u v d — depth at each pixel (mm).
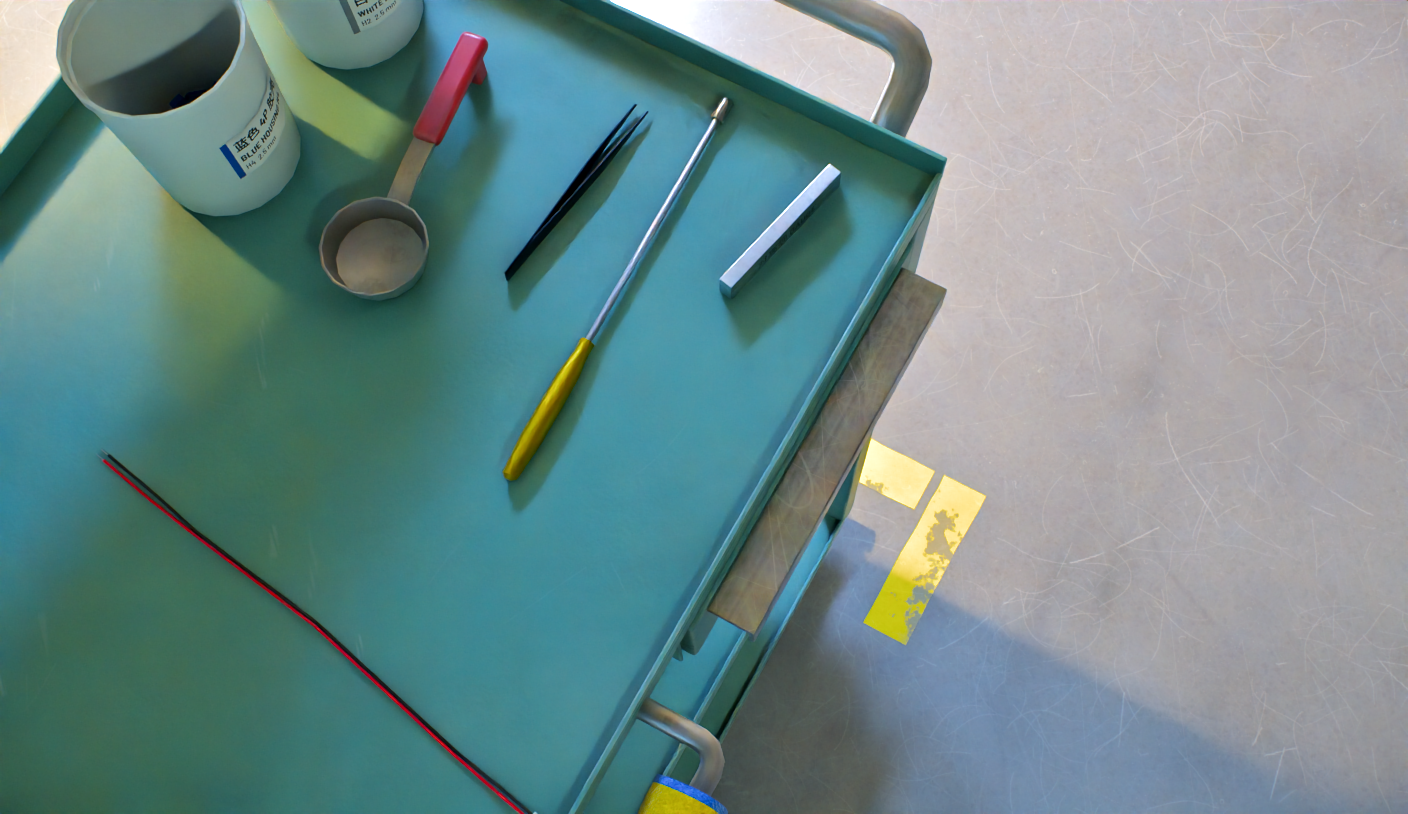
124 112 794
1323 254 1763
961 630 1634
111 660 755
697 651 844
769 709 1612
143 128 726
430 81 855
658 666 741
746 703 1614
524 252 811
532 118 846
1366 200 1784
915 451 1698
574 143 841
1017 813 1573
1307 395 1710
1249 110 1824
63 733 745
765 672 1624
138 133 733
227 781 736
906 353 827
